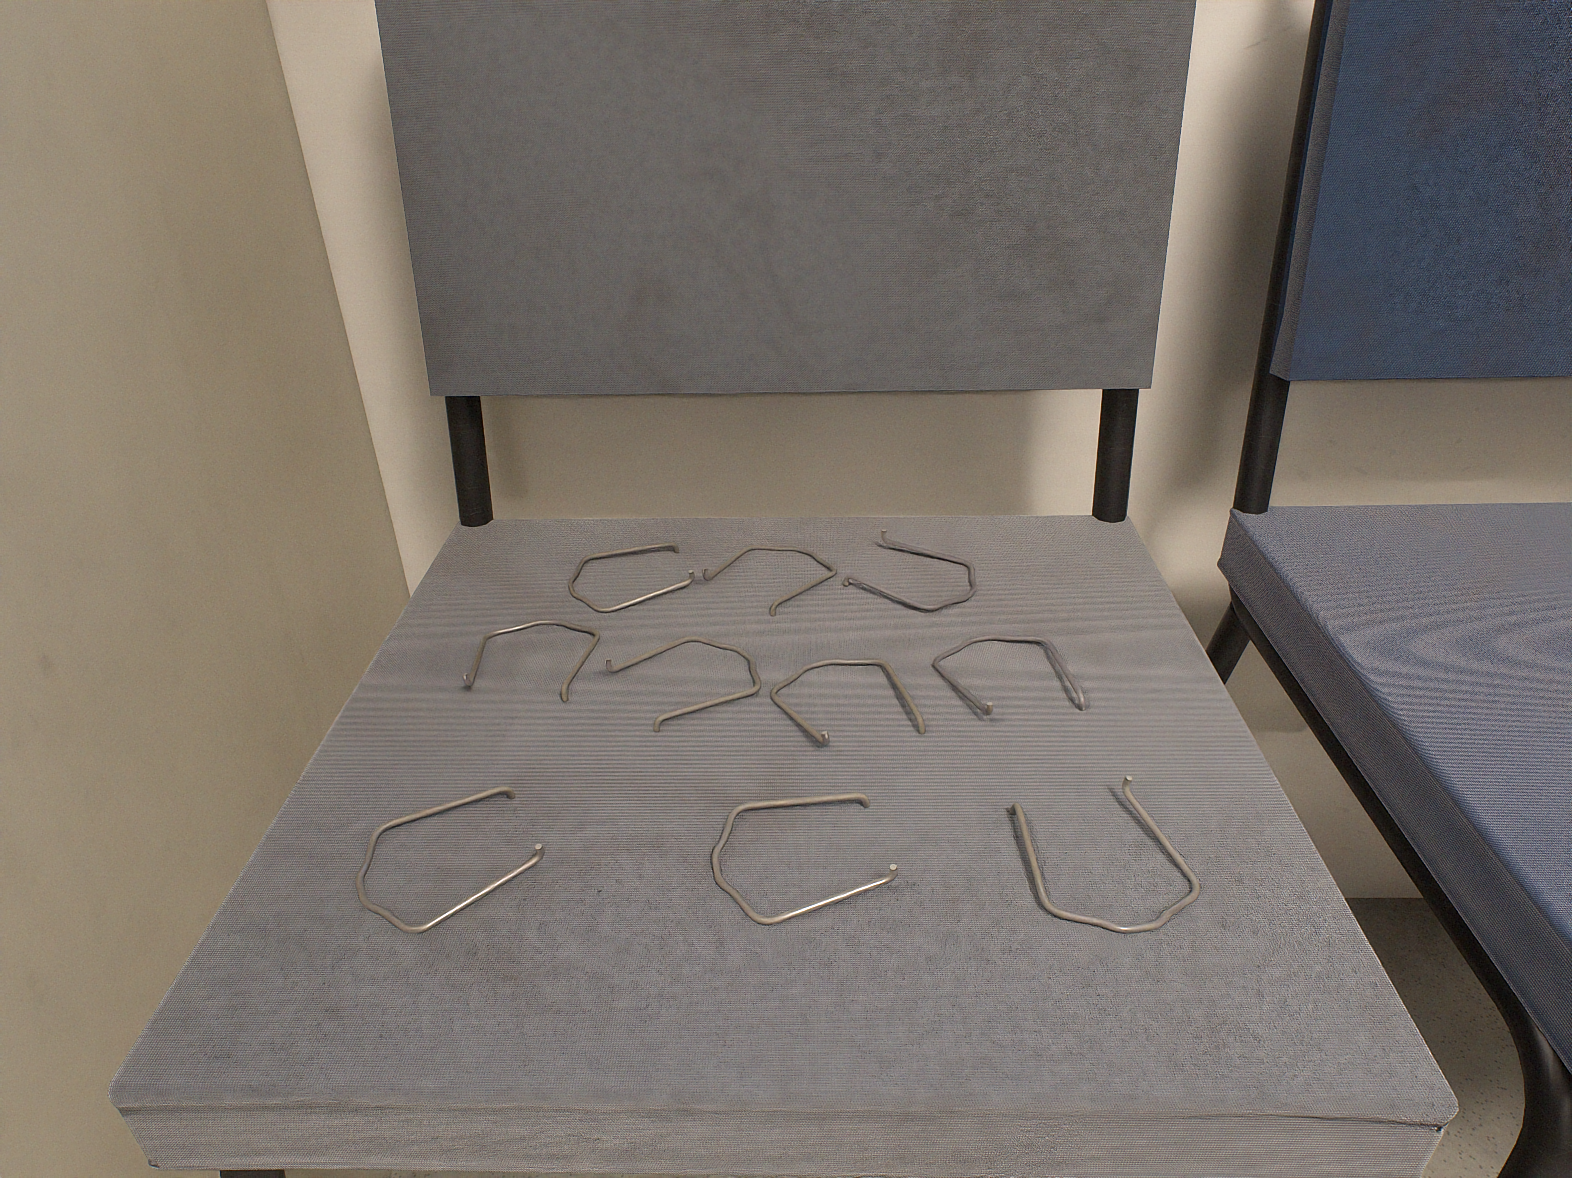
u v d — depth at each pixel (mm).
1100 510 658
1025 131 550
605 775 465
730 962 377
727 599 589
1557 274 581
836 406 747
